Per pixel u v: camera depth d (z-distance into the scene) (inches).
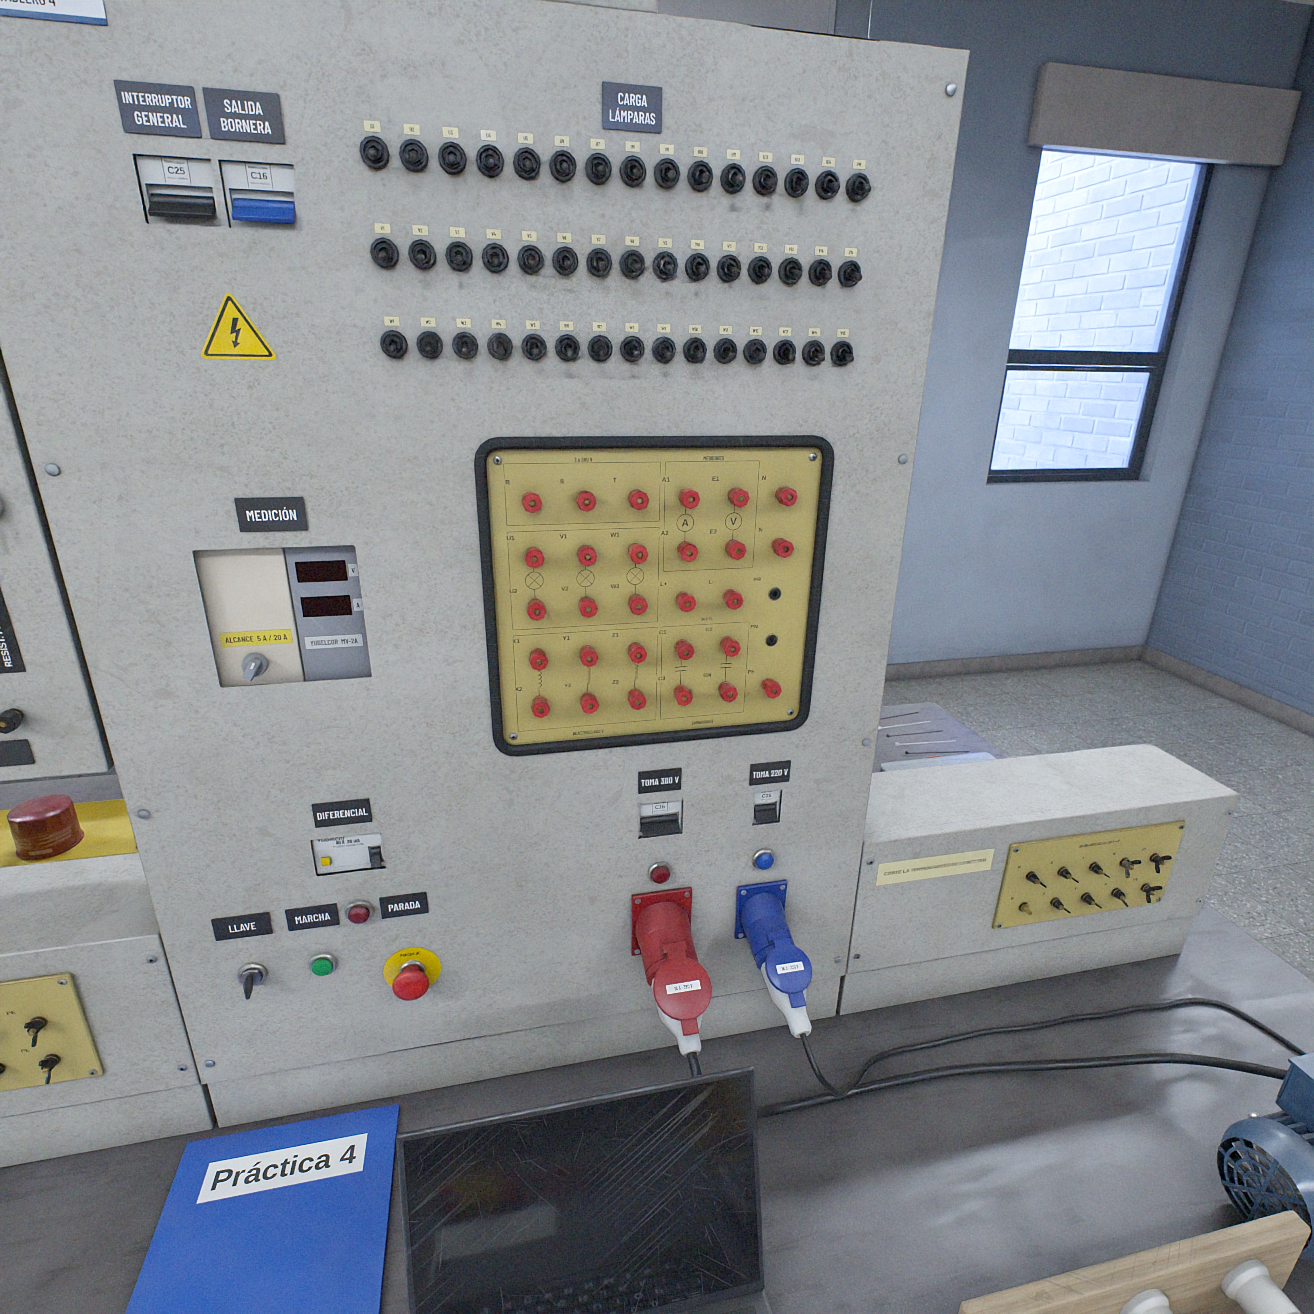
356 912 32.06
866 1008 42.24
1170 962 46.14
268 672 28.54
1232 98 141.82
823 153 26.12
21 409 23.61
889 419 30.07
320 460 26.01
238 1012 33.03
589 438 27.63
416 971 33.22
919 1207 32.44
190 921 31.00
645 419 27.96
